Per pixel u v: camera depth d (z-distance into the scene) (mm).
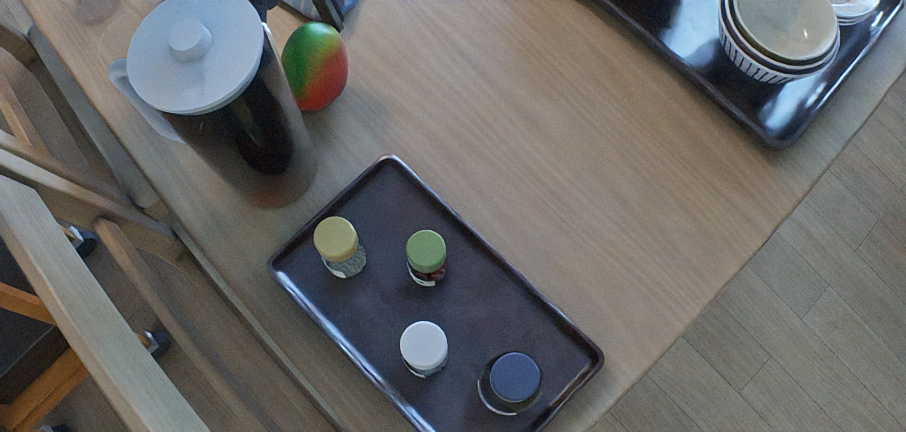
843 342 1331
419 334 528
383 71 696
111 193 920
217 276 932
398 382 595
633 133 670
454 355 601
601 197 650
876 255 1388
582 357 598
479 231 642
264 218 650
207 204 655
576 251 634
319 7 637
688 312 614
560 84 688
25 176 624
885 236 1401
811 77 681
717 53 690
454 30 710
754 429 1284
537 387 497
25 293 881
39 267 523
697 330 1350
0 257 1090
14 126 802
